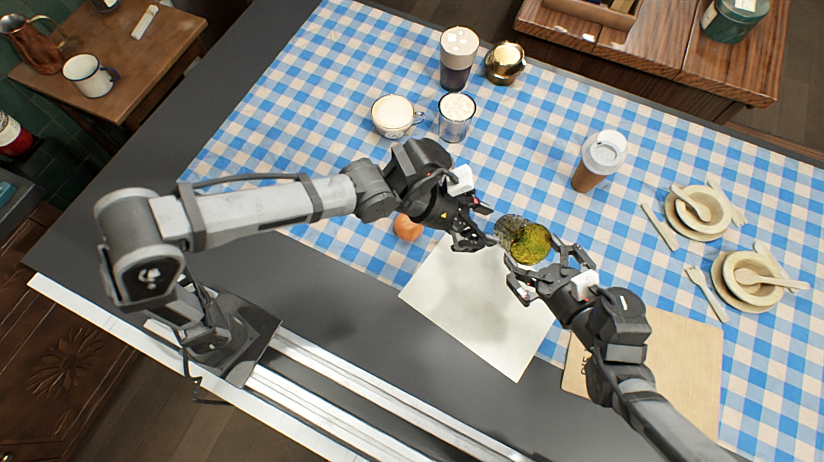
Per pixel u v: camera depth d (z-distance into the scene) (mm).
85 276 882
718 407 780
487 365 813
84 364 1389
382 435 729
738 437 764
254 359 772
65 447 1455
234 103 1059
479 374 807
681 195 902
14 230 1005
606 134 962
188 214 426
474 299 863
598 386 578
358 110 1050
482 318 847
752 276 855
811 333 837
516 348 825
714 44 1122
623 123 1036
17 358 1149
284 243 912
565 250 739
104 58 1338
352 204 544
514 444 760
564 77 1093
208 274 884
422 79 1089
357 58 1117
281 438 1583
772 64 1095
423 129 1028
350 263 893
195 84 1083
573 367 807
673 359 813
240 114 1045
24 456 1302
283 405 748
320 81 1086
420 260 896
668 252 904
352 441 725
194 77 1092
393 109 970
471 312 852
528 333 836
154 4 1433
